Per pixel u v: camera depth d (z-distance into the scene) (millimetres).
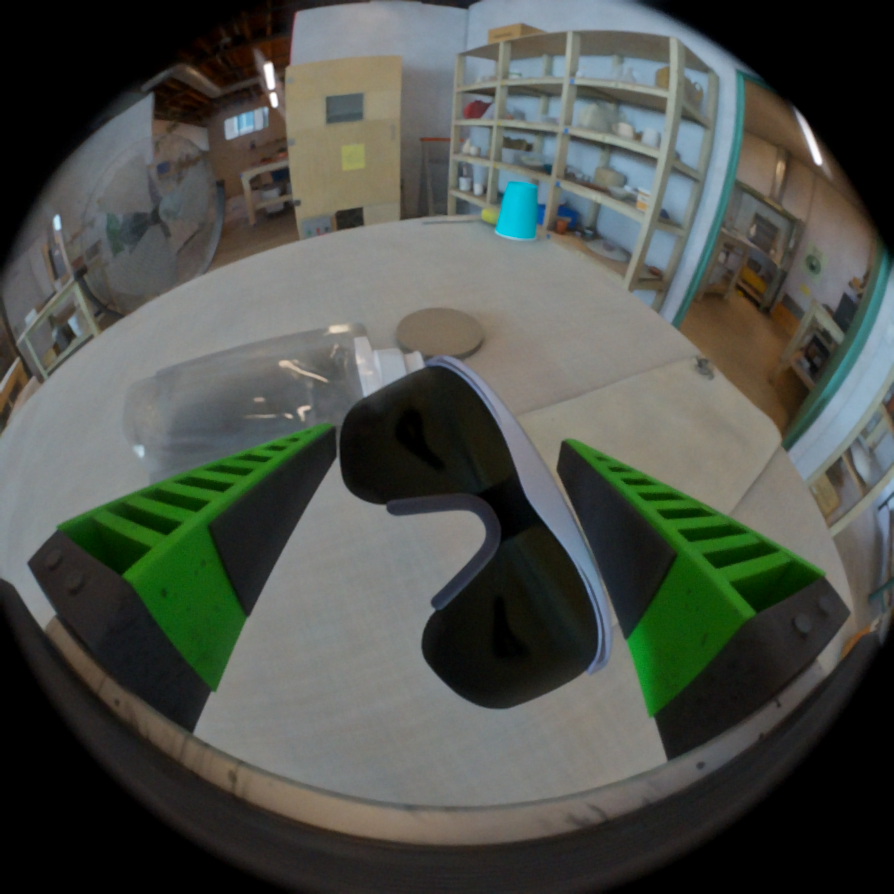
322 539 203
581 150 1460
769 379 1795
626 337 366
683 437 266
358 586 186
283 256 496
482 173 2509
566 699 145
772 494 231
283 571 187
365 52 1267
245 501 52
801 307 2411
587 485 80
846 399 585
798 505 220
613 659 158
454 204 2537
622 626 52
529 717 139
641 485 66
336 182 2070
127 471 216
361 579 189
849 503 1044
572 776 109
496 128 1514
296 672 148
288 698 136
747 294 3246
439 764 120
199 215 872
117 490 202
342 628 169
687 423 276
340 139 1752
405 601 183
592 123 988
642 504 56
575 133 1067
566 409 278
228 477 56
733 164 668
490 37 910
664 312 1566
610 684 148
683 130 760
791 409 1601
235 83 2004
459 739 131
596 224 1728
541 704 144
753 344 2126
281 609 171
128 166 346
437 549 204
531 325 360
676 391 306
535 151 1742
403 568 195
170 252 778
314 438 88
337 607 177
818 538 190
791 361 1510
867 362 401
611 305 416
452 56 1536
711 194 888
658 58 417
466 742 130
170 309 407
